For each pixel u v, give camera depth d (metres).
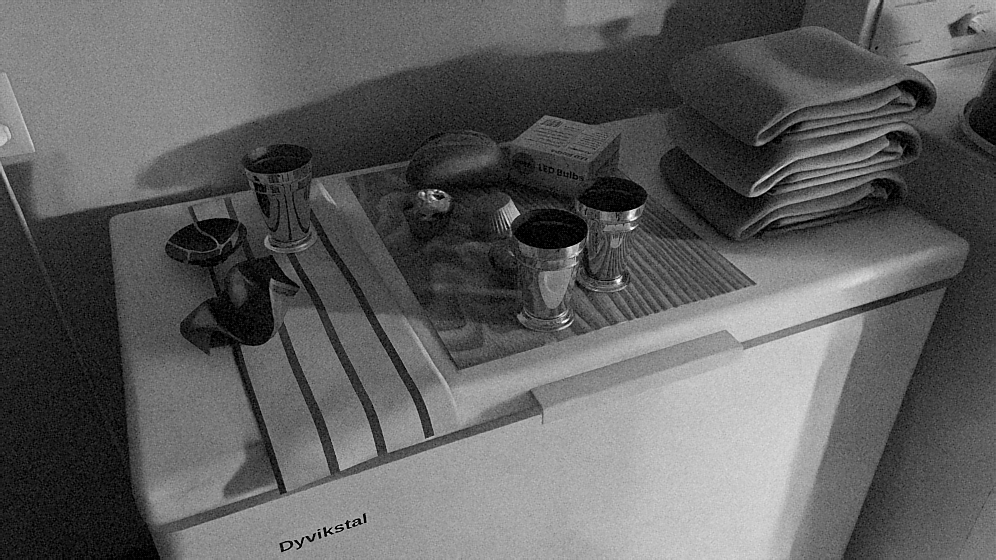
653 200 1.178
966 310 1.233
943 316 1.273
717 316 0.962
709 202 1.119
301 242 1.061
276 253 1.058
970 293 1.220
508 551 1.038
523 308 0.944
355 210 1.155
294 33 1.194
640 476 1.071
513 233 0.903
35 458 1.395
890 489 1.467
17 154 1.126
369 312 0.954
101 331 1.320
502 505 0.982
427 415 0.822
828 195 1.119
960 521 1.340
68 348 1.312
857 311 1.081
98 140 1.162
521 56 1.366
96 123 1.149
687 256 1.058
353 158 1.338
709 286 1.003
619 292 0.992
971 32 1.371
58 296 1.260
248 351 0.898
